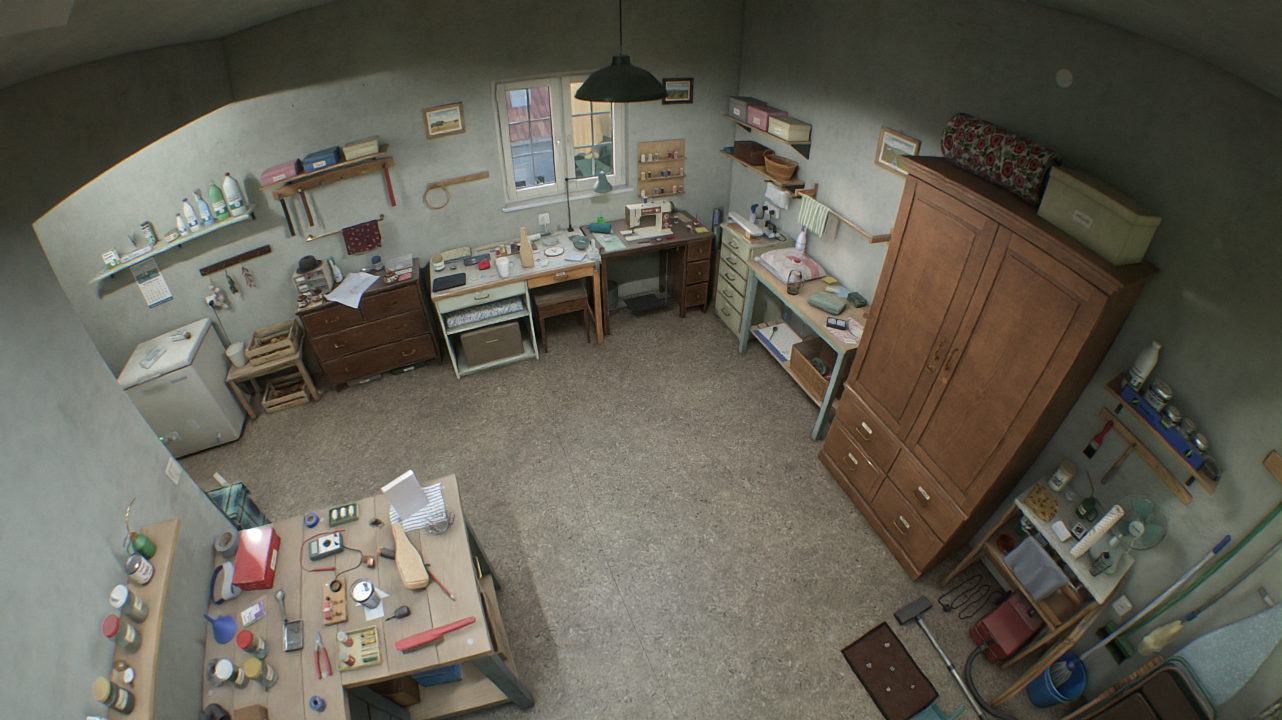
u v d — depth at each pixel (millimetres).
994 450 1762
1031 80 1477
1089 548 1569
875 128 2444
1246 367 939
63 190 780
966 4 1583
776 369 3724
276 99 2271
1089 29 1124
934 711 1845
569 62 2959
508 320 3535
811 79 2766
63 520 704
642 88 1490
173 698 901
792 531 2676
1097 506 1683
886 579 2420
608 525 2706
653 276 4447
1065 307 1318
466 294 3162
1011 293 1524
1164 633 1247
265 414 3259
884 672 2024
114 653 732
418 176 3063
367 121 2661
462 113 2896
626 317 4206
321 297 2975
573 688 2021
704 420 3320
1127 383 1373
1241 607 937
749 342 3970
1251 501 939
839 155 2796
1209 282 1033
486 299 3250
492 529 2657
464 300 3184
